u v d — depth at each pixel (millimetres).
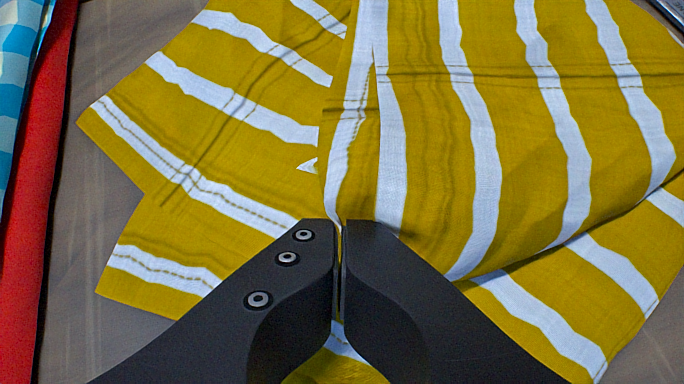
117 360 135
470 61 144
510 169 112
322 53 153
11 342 131
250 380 66
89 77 186
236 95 141
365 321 86
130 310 141
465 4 159
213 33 161
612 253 125
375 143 111
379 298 80
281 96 137
